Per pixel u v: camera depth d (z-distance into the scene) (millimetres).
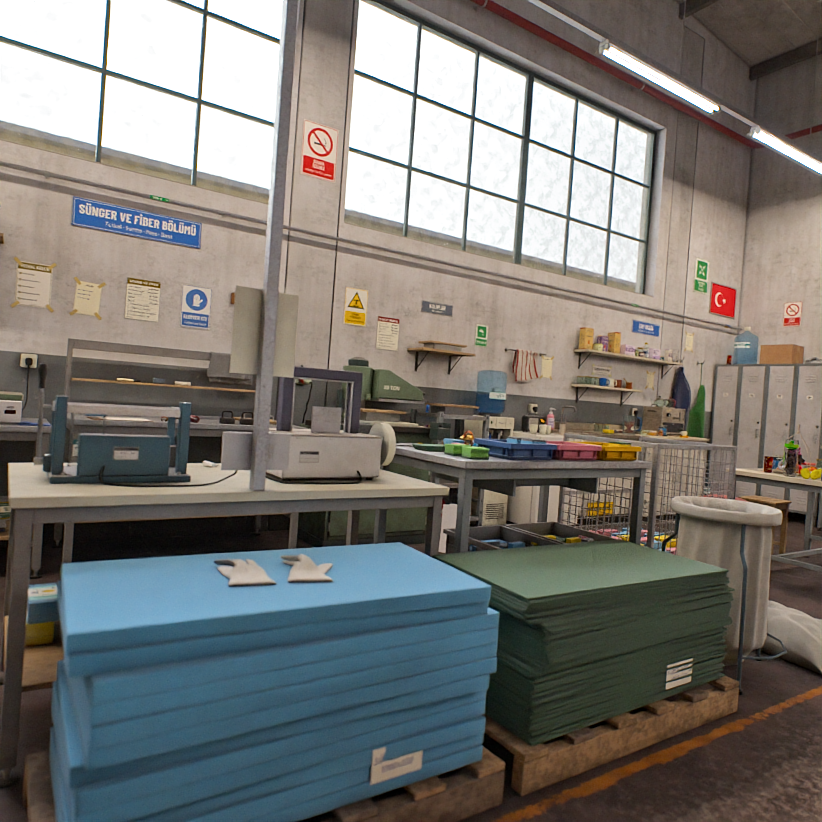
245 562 1673
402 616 1532
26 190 3779
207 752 1280
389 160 5302
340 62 4869
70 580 1462
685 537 2718
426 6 5277
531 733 1782
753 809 1741
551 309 6249
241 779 1313
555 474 2681
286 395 2291
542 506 3521
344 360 5009
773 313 7745
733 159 7875
